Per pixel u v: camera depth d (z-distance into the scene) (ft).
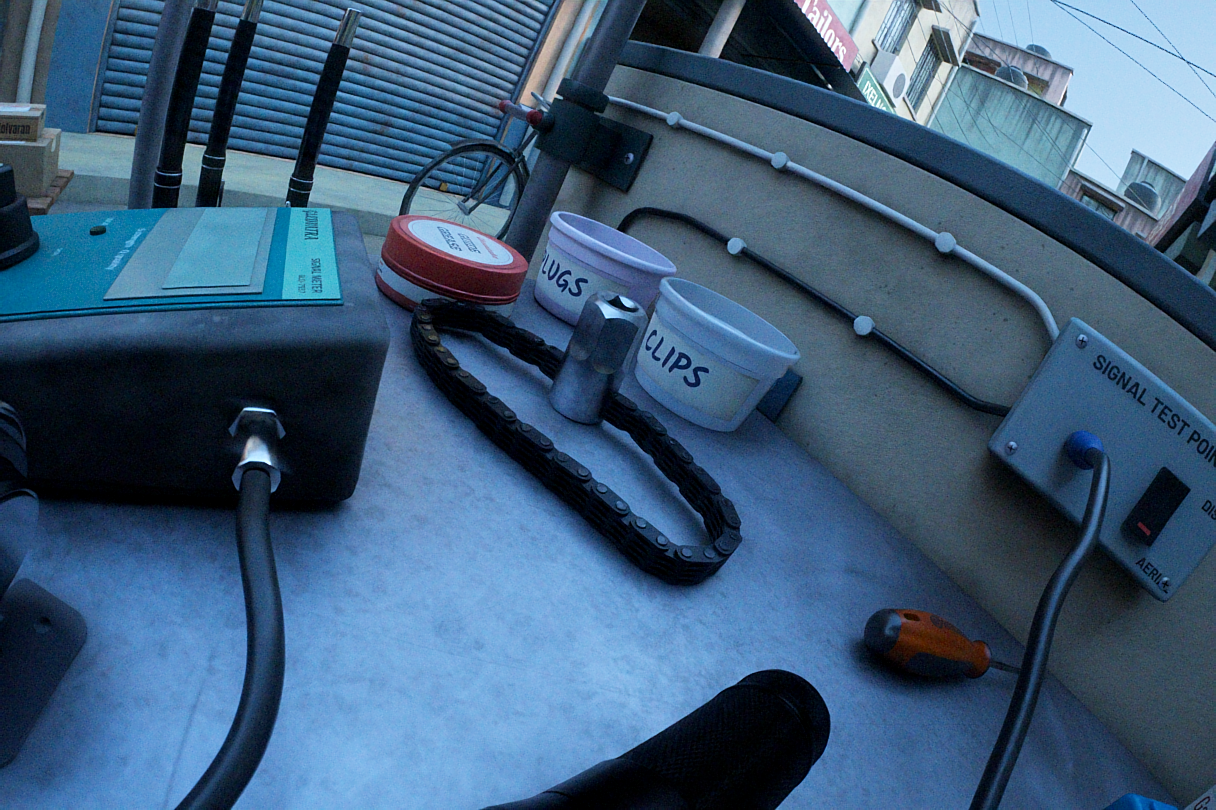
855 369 1.088
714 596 0.589
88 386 0.266
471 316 0.877
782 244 1.205
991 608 0.856
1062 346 0.671
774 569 0.689
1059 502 0.672
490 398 0.666
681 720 0.342
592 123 1.417
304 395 0.368
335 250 0.451
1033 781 0.461
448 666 0.376
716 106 1.316
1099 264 0.707
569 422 0.800
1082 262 0.730
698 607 0.562
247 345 0.324
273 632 0.232
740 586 0.626
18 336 0.226
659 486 0.753
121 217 0.393
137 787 0.183
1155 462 0.552
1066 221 0.743
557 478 0.623
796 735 0.327
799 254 1.175
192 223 0.415
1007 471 0.852
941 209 0.930
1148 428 0.562
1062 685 0.704
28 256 0.287
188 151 7.458
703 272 1.372
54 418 0.259
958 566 0.915
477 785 0.300
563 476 0.617
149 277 0.314
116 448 0.300
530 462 0.643
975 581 0.886
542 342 0.858
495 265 0.918
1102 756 0.542
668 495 0.742
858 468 1.084
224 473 0.365
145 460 0.319
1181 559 0.505
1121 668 0.639
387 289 0.889
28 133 2.045
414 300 0.874
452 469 0.588
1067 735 0.570
